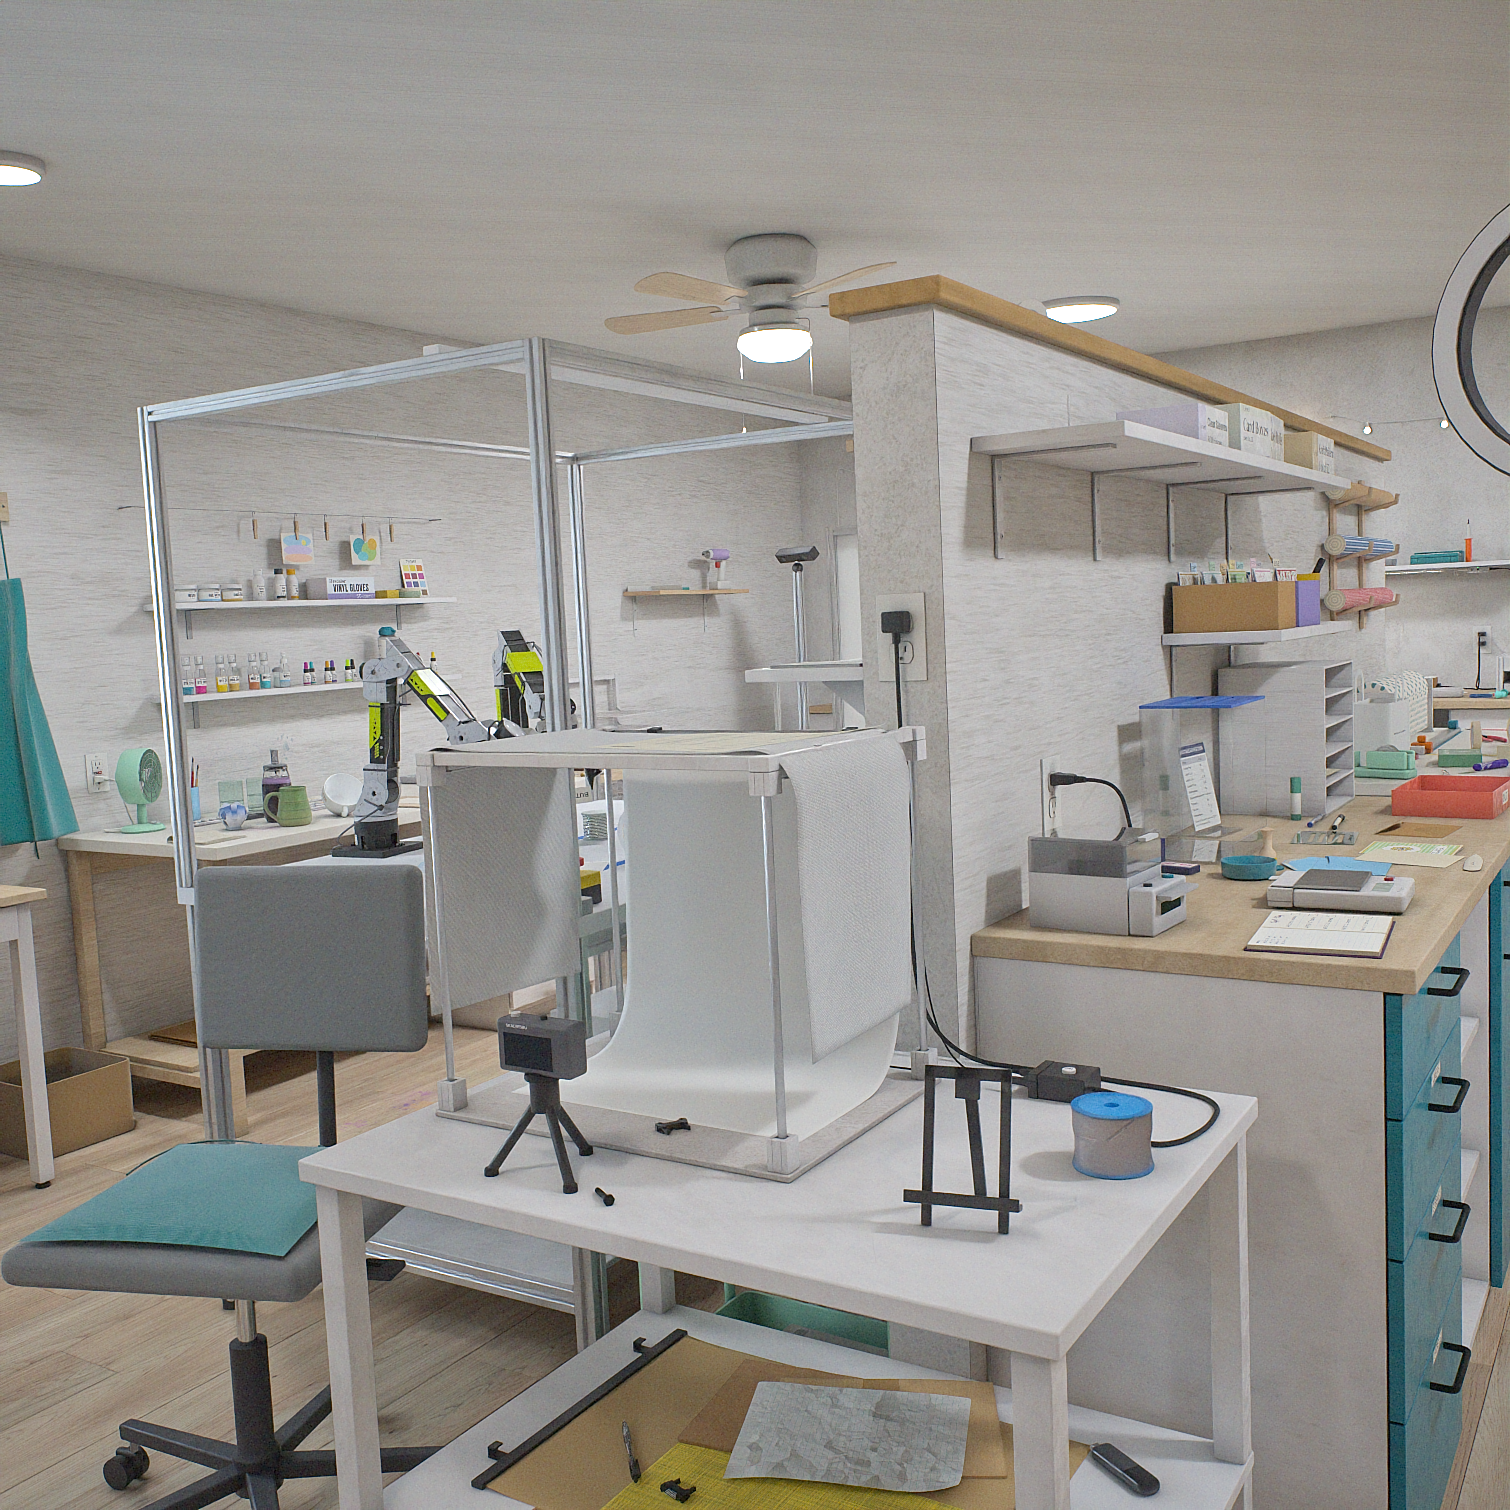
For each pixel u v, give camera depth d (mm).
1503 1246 2657
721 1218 1466
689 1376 2019
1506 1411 2415
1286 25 2926
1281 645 3471
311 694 5094
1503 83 3327
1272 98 3354
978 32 2887
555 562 2388
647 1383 2004
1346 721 3102
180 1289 1969
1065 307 5459
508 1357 2754
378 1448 1730
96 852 4360
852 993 1642
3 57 2783
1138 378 2577
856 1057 1852
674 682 6897
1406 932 1888
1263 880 2274
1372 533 4420
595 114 3248
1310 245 4800
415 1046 2366
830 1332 2541
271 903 2411
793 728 7807
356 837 3241
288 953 2406
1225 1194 1731
